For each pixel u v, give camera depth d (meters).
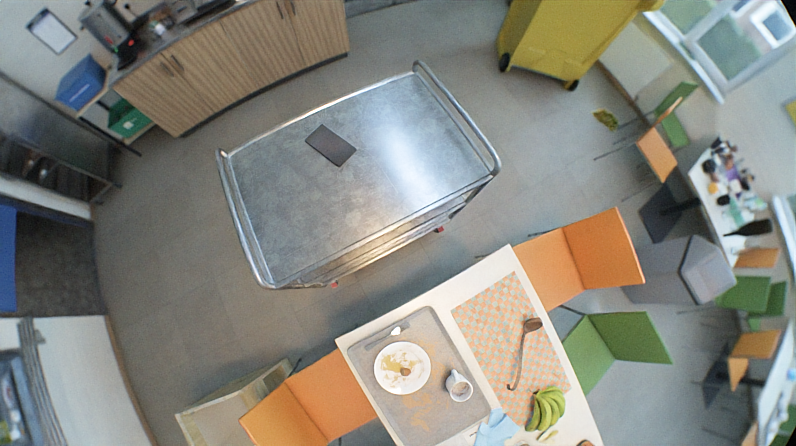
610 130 1.969
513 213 1.771
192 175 1.851
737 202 1.036
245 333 1.570
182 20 1.097
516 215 1.767
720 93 1.117
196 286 1.639
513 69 2.118
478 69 2.102
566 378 0.836
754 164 1.033
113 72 1.078
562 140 1.930
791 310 0.812
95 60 1.149
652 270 1.282
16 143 0.906
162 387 1.439
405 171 0.869
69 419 0.782
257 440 0.717
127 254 1.687
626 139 1.964
